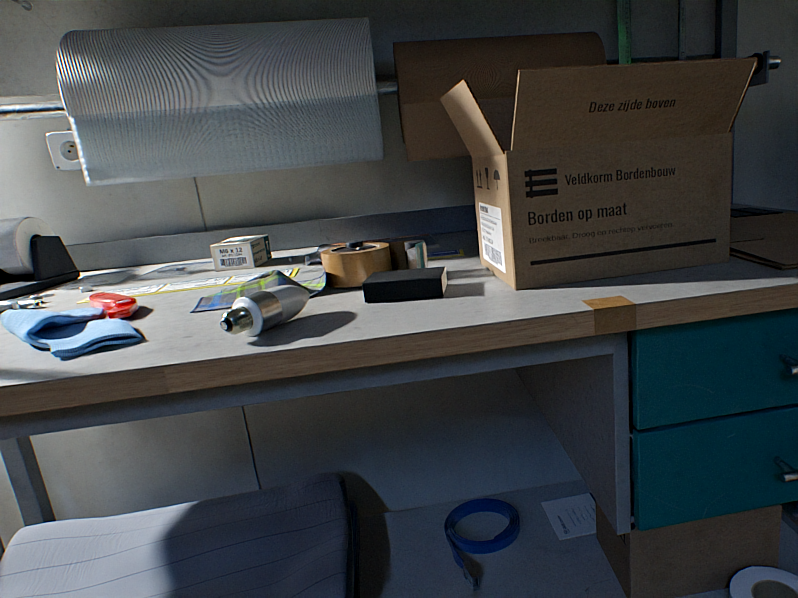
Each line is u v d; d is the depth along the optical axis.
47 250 1.033
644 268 0.745
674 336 0.659
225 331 0.584
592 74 0.622
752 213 1.141
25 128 1.158
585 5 1.251
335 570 1.025
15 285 0.981
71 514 1.364
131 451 1.352
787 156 1.461
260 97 0.946
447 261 0.954
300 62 0.947
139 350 0.594
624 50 1.260
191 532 1.163
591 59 1.068
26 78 1.106
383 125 1.275
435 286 0.706
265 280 0.789
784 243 0.809
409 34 1.204
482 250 0.879
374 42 1.196
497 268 0.793
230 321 0.575
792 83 1.416
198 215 1.253
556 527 1.328
